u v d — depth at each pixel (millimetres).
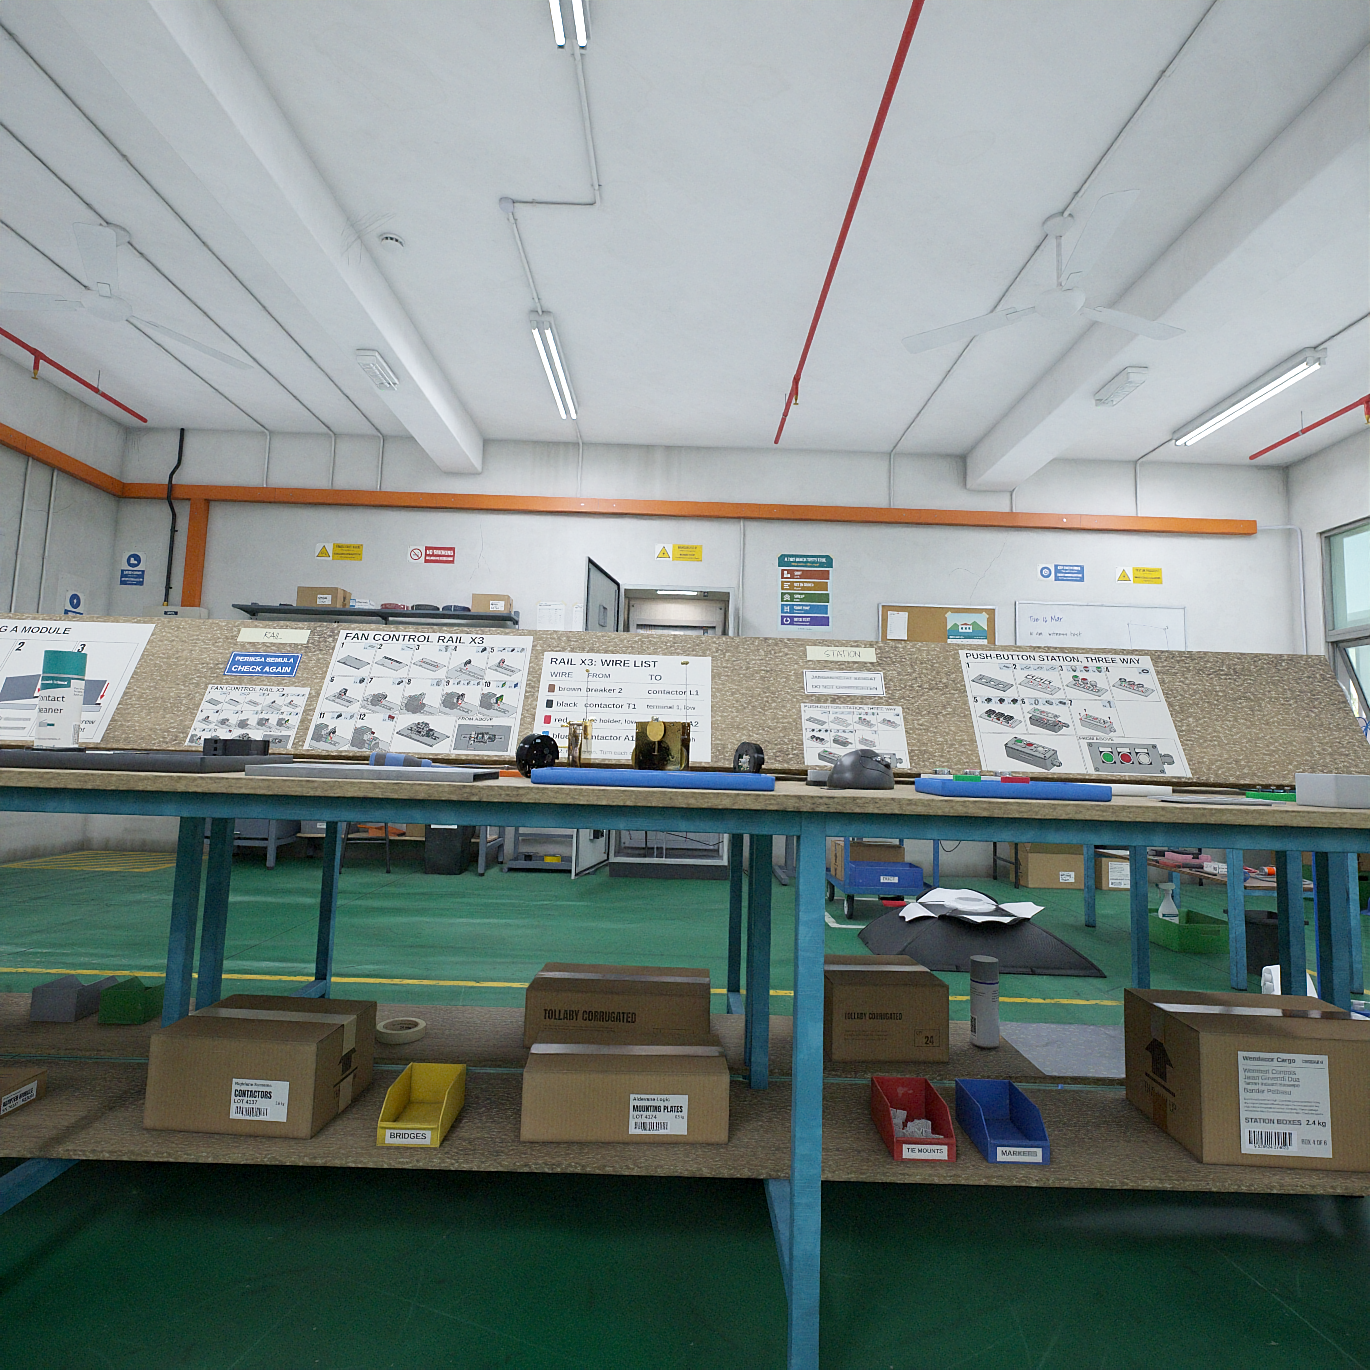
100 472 5925
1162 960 3613
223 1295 1253
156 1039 1422
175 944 1678
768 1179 1337
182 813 1107
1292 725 1707
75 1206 1477
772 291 4170
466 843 5482
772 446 6269
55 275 4231
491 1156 1353
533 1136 1406
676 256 3901
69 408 5708
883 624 6182
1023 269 3895
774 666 1760
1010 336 4538
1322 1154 1394
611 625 5498
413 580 6196
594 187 3409
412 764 1418
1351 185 2896
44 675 1492
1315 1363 1182
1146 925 2410
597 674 1737
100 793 1109
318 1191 1551
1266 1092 1408
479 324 4589
